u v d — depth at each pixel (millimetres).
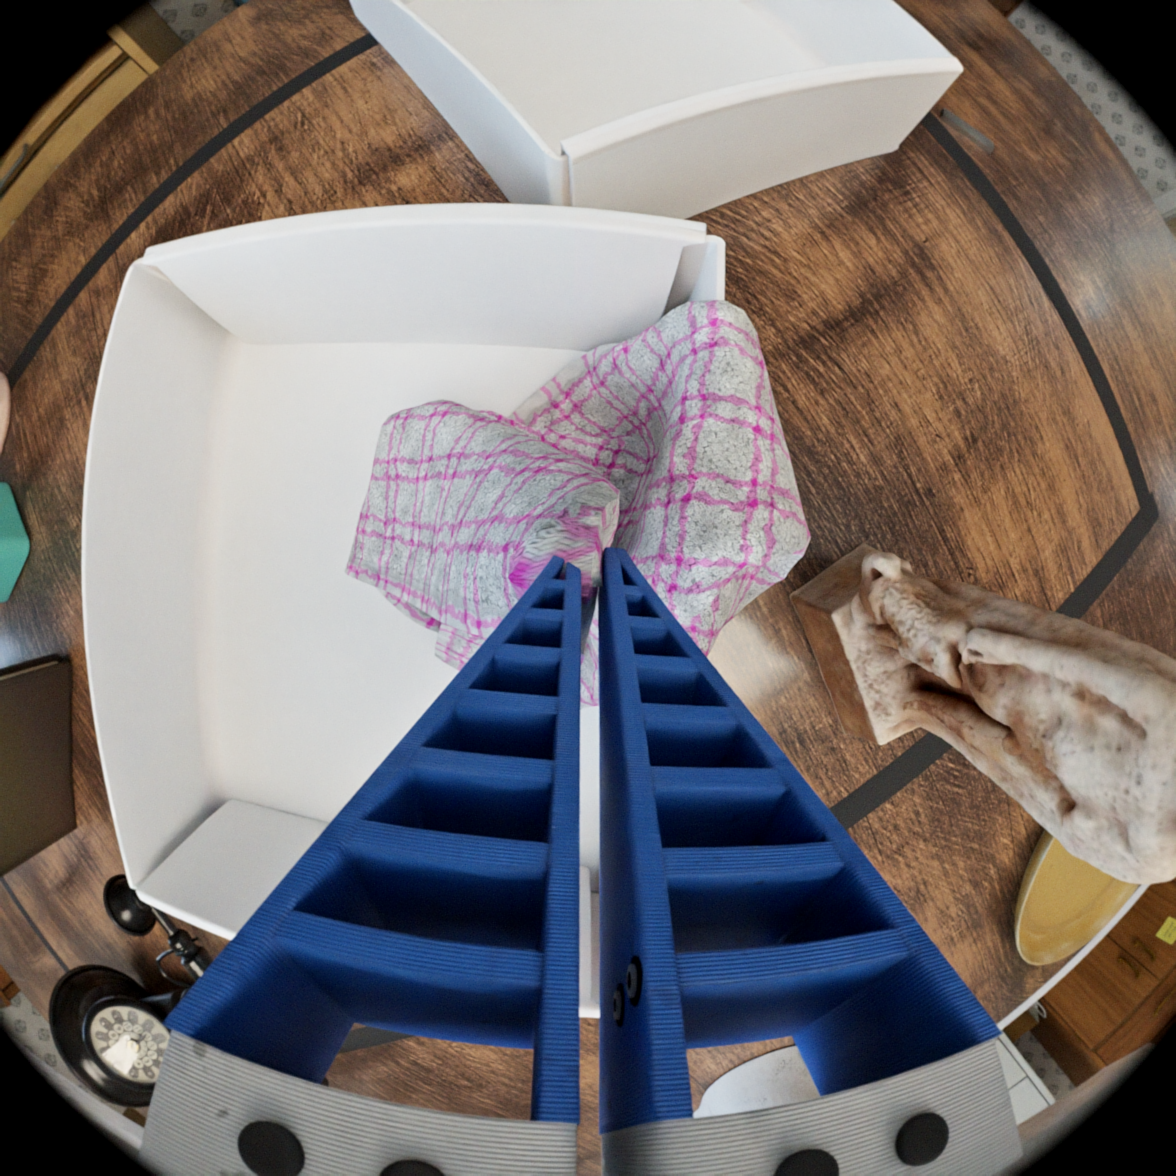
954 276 265
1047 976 325
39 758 253
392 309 229
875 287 267
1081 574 284
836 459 277
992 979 321
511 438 183
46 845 257
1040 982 326
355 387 269
